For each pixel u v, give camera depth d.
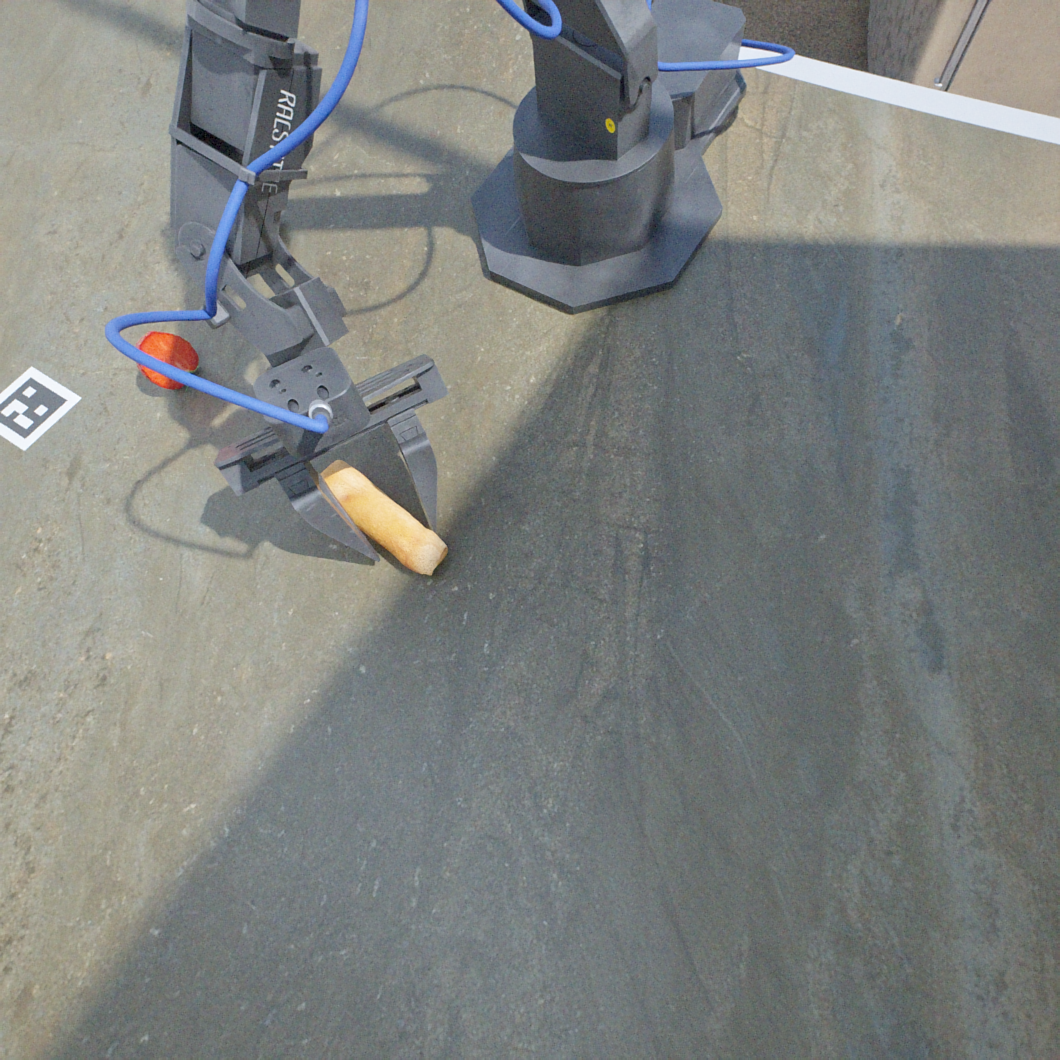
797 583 0.478
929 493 0.494
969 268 0.563
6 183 0.709
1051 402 0.512
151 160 0.706
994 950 0.392
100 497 0.562
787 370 0.545
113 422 0.589
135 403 0.595
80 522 0.554
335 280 0.628
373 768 0.458
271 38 0.341
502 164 0.649
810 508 0.499
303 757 0.466
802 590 0.476
